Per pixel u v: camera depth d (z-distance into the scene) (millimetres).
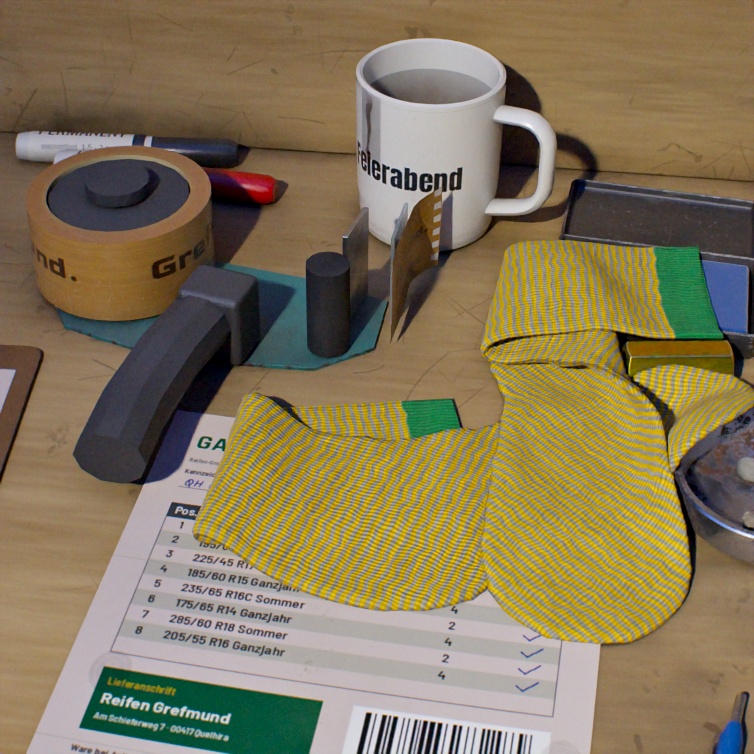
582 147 912
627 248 819
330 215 872
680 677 593
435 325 787
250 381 745
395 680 589
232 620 613
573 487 675
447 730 568
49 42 905
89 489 677
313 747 560
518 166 923
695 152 906
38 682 582
